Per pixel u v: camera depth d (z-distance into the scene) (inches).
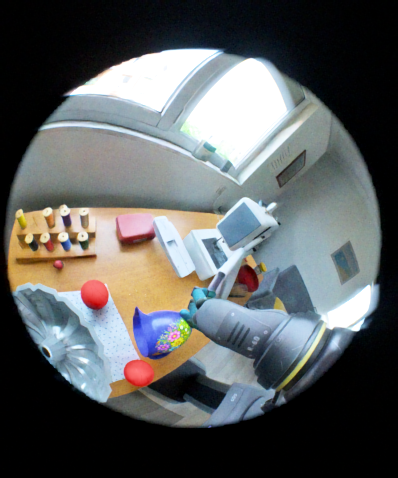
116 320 8.35
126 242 13.01
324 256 43.88
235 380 28.77
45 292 3.77
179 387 15.94
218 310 3.70
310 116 12.47
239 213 12.12
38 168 5.86
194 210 38.19
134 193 21.82
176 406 14.13
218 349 36.85
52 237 7.19
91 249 9.94
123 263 12.04
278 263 66.17
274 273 54.01
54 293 4.24
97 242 11.25
